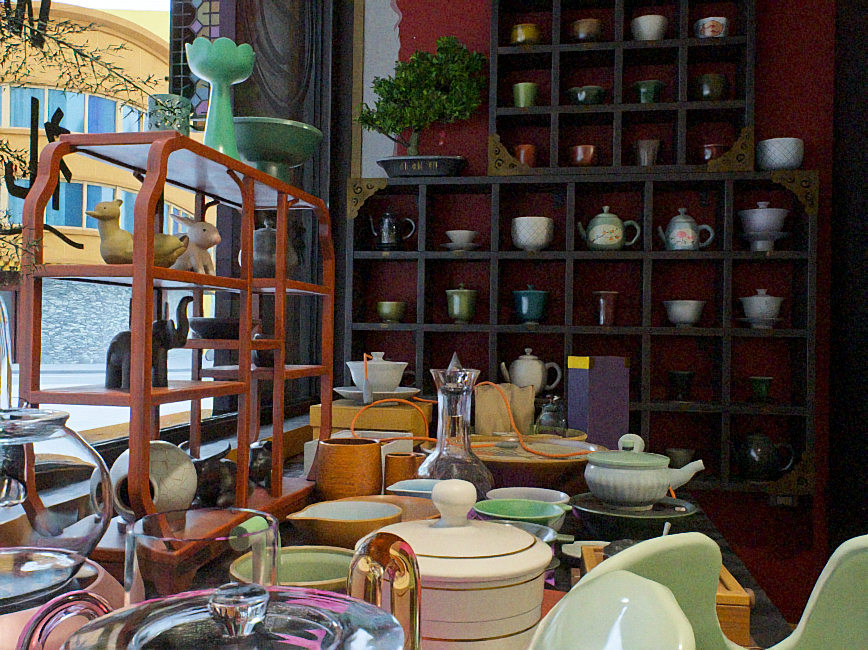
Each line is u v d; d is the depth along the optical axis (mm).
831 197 1672
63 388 669
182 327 743
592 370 1419
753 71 1586
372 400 1242
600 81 1751
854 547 222
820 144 1677
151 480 681
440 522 410
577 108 1641
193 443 896
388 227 1737
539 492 871
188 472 717
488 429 1271
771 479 1637
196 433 895
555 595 570
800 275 1618
